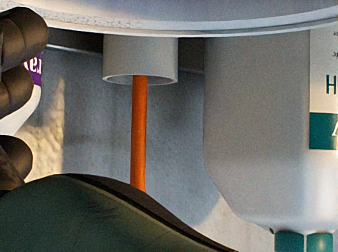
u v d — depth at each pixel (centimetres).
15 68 22.5
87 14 54.2
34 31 20.9
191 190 83.1
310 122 65.6
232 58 71.6
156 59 68.8
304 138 65.7
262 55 68.8
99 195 13.4
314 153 65.4
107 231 12.8
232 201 73.0
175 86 82.4
